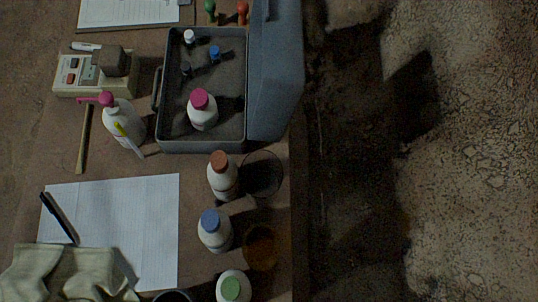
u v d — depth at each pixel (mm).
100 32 854
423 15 1179
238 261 667
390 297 1059
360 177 1290
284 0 573
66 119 768
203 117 691
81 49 824
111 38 849
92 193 708
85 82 760
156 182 719
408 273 1011
